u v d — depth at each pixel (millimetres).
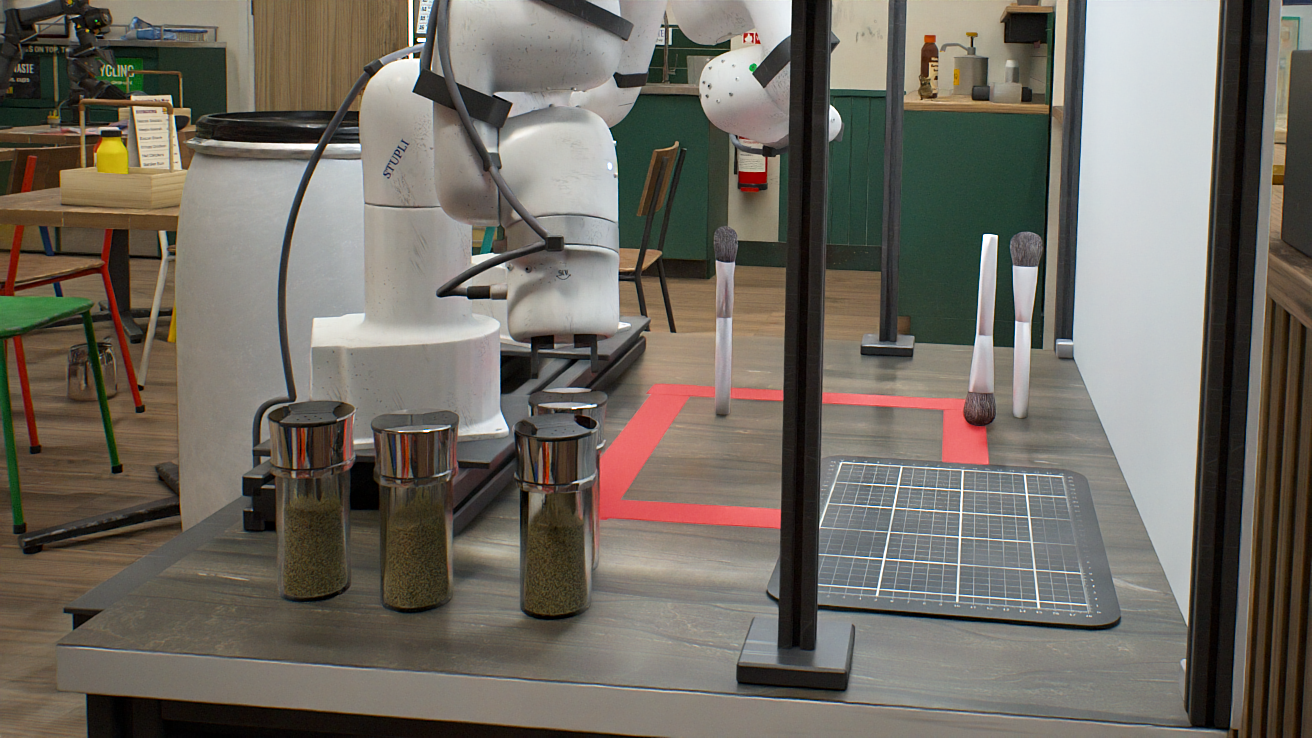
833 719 689
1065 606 806
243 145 2135
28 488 3152
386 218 969
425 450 769
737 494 1004
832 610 799
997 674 721
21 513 2871
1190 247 814
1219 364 651
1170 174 894
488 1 859
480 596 808
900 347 1472
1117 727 673
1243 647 663
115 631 749
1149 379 954
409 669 713
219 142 2157
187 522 2236
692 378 1354
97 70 4663
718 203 6386
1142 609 811
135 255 6447
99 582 2619
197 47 6672
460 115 852
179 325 2219
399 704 714
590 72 886
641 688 699
